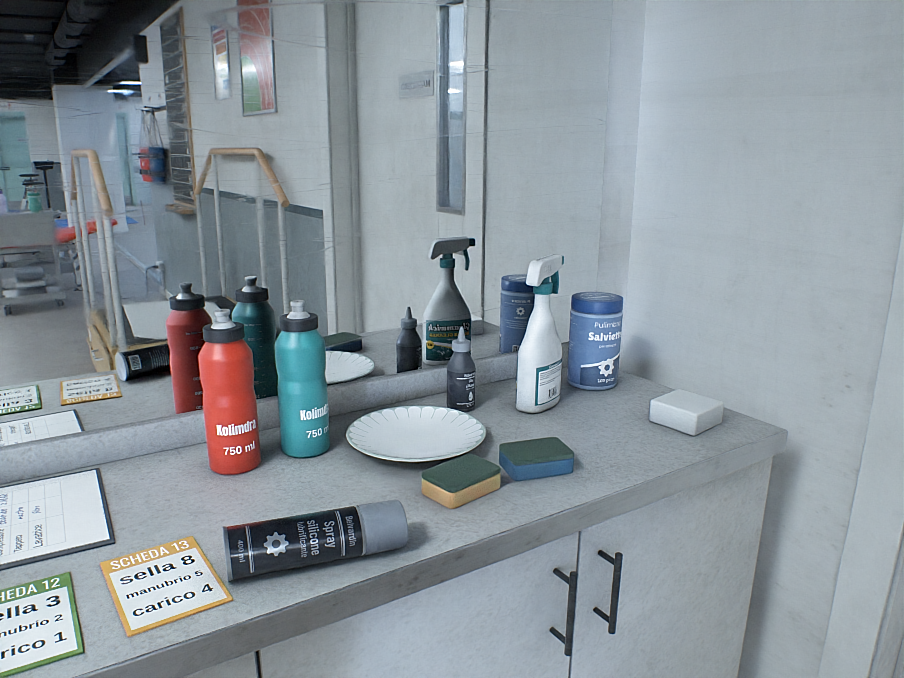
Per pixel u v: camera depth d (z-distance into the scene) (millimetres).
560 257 1211
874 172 1066
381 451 1033
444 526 856
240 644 679
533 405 1211
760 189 1239
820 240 1158
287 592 725
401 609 807
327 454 1055
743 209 1274
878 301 1090
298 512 886
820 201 1148
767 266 1250
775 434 1135
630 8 1370
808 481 1238
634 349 1558
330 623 732
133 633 654
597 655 1039
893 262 1062
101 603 700
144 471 993
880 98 1041
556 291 1233
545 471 982
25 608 684
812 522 1242
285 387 1014
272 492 937
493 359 1369
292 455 1040
